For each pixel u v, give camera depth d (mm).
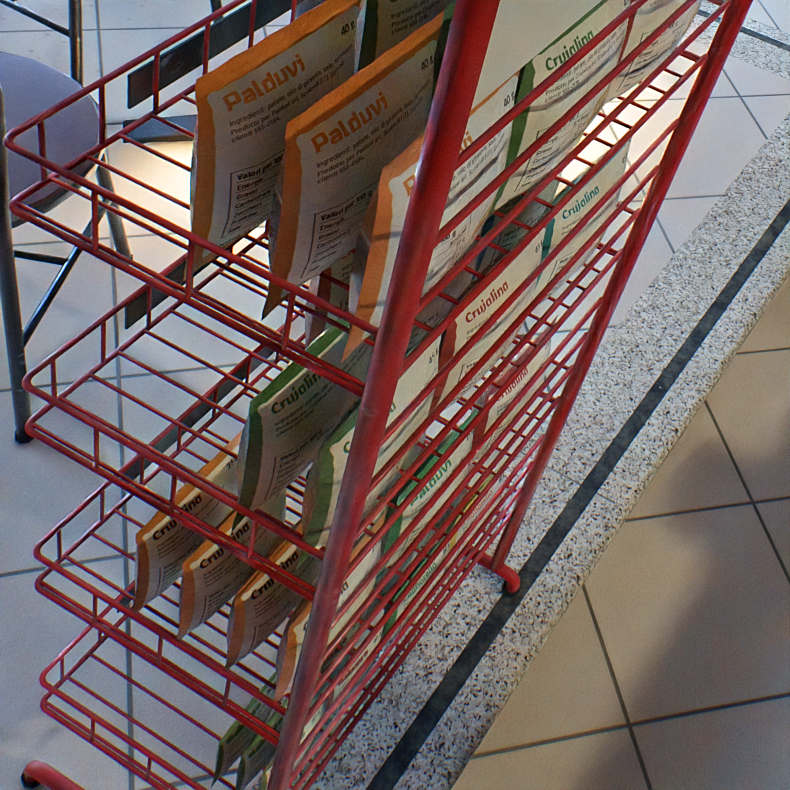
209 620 1715
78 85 1851
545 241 1121
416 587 1460
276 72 759
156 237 2210
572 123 876
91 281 2115
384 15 847
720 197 2518
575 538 1887
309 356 801
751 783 1799
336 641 1104
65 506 1807
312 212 754
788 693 1902
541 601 1805
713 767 1806
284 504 1213
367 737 1635
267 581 1124
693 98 1150
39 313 1815
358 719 1463
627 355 2168
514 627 1770
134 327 2056
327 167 735
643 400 2099
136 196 2277
